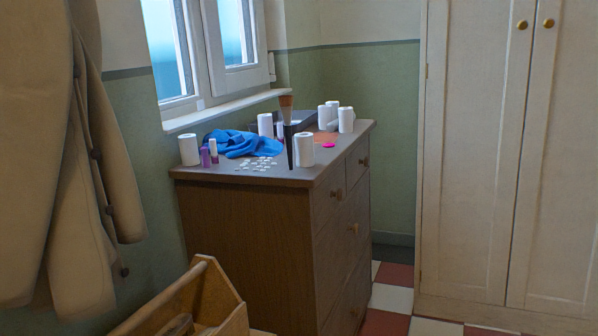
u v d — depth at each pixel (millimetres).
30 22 535
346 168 1205
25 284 602
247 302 1105
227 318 874
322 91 2149
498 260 1512
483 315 1601
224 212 1037
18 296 601
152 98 1004
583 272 1422
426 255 1612
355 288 1406
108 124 693
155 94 1012
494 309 1577
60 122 575
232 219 1034
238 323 903
